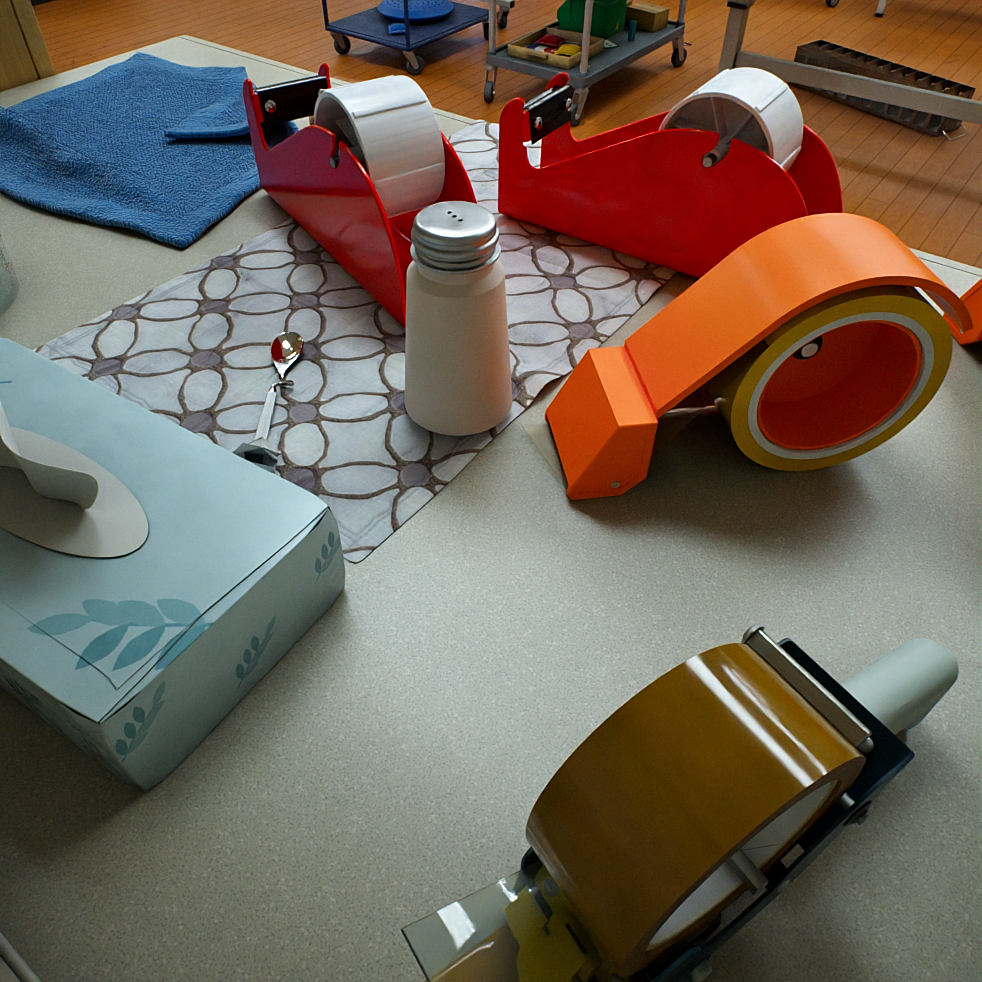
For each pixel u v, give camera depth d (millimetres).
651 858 175
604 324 488
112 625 273
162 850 271
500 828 276
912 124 2951
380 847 272
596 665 322
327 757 294
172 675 267
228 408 432
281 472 390
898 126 2973
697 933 227
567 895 199
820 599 345
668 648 327
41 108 720
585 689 314
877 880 265
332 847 272
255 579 288
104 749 261
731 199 474
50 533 301
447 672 319
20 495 315
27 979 242
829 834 221
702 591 348
